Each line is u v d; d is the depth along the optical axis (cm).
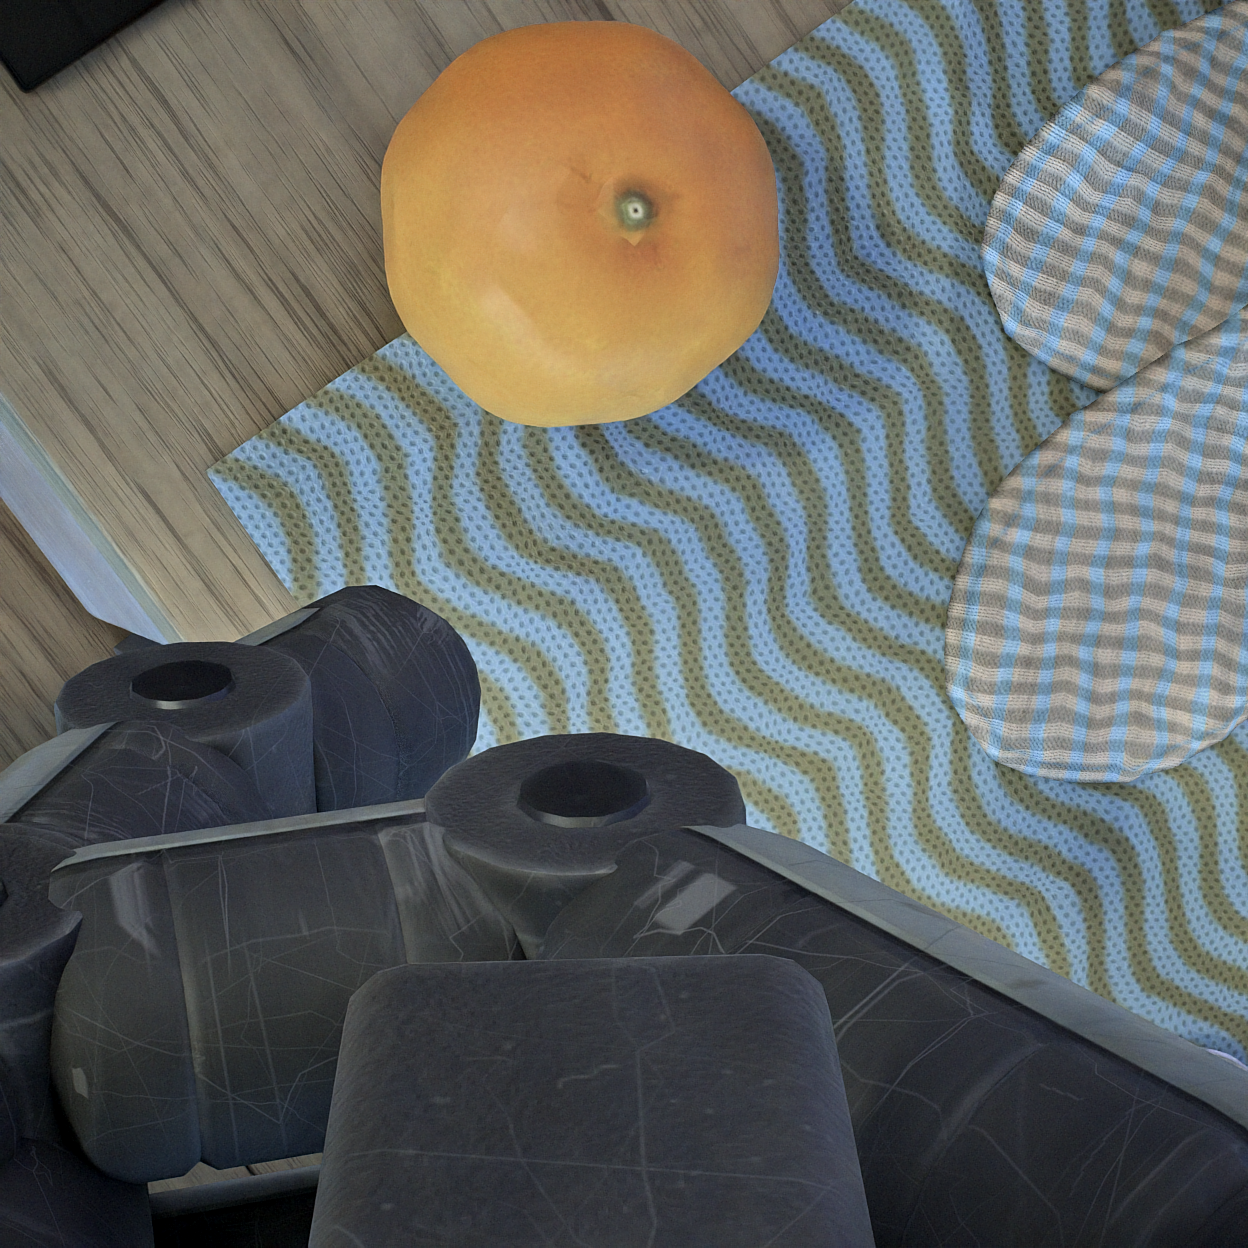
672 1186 5.8
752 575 38.6
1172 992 41.2
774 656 38.8
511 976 6.8
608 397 33.6
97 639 123.7
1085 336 39.8
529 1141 6.0
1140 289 40.0
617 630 38.0
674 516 38.2
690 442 38.2
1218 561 40.6
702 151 32.8
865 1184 10.2
